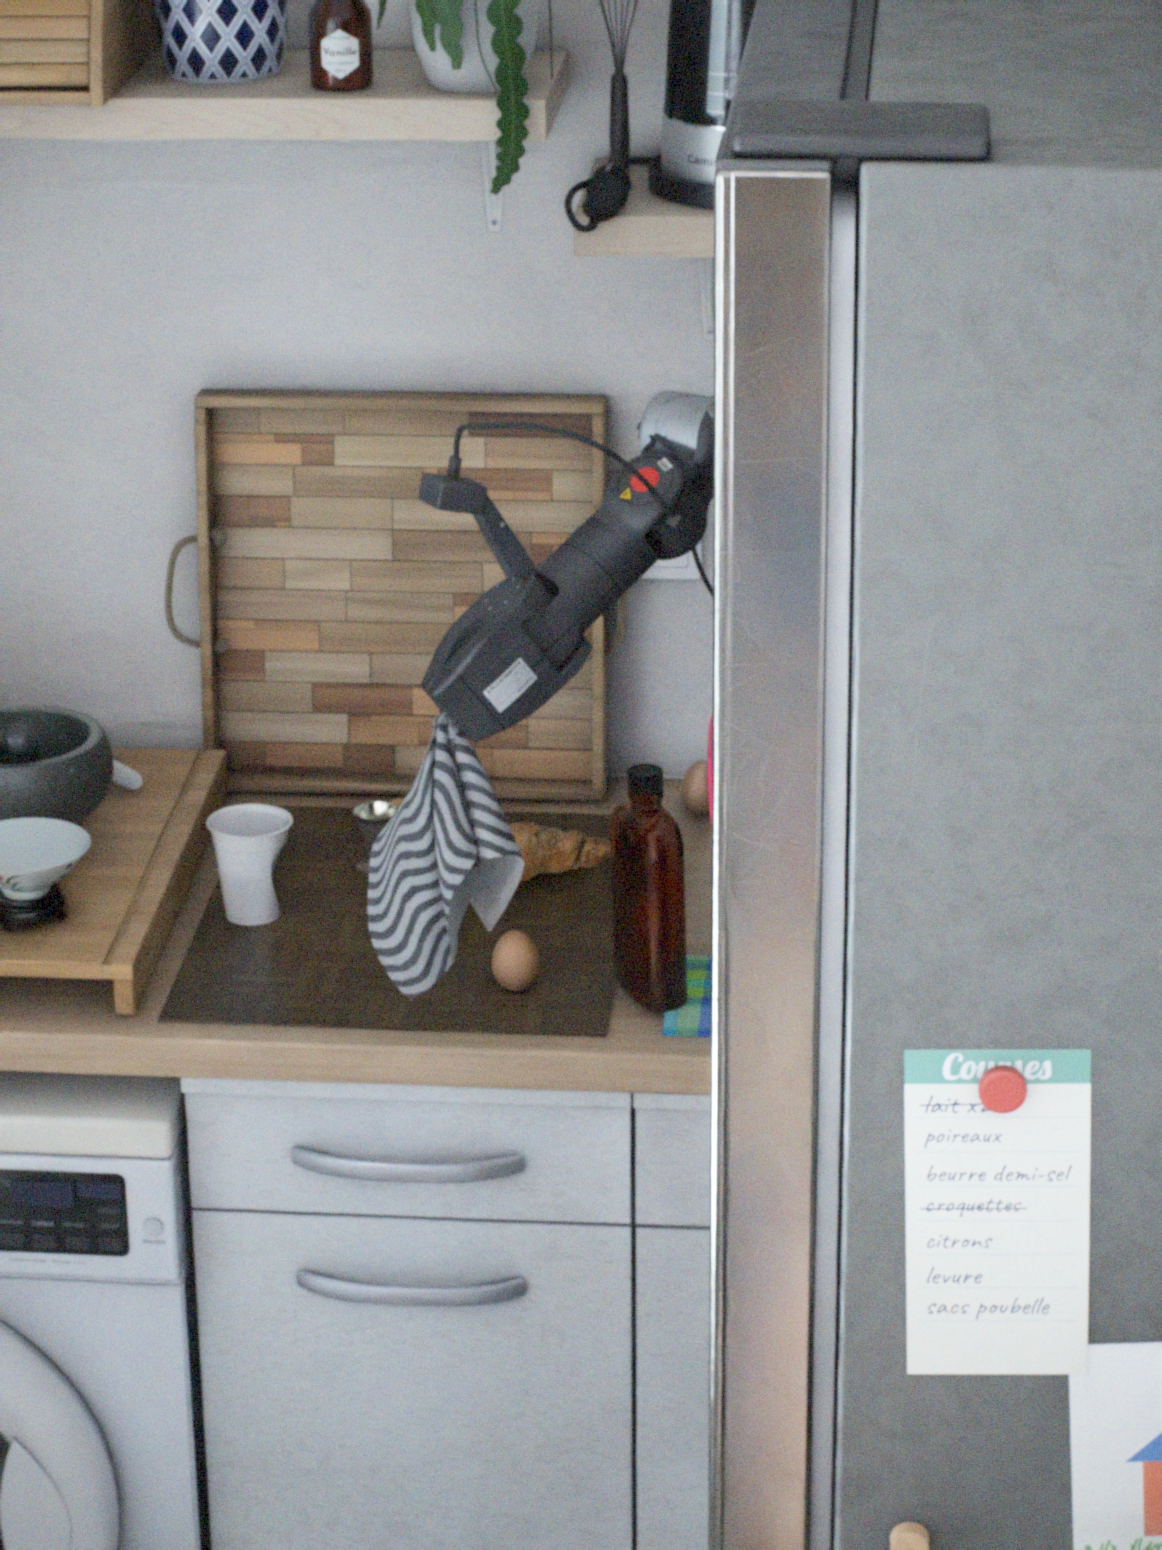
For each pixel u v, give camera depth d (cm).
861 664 196.8
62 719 376.7
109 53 357.9
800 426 192.5
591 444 321.9
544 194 382.2
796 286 189.9
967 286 189.1
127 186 385.5
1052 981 202.3
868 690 197.2
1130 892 200.0
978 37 214.3
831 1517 221.1
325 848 386.9
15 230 388.2
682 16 359.5
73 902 363.1
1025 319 189.4
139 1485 365.9
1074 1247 207.8
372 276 386.8
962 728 197.5
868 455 192.7
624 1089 346.5
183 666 404.0
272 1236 356.9
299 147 382.5
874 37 215.1
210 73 363.4
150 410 394.0
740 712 198.3
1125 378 190.1
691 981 358.0
